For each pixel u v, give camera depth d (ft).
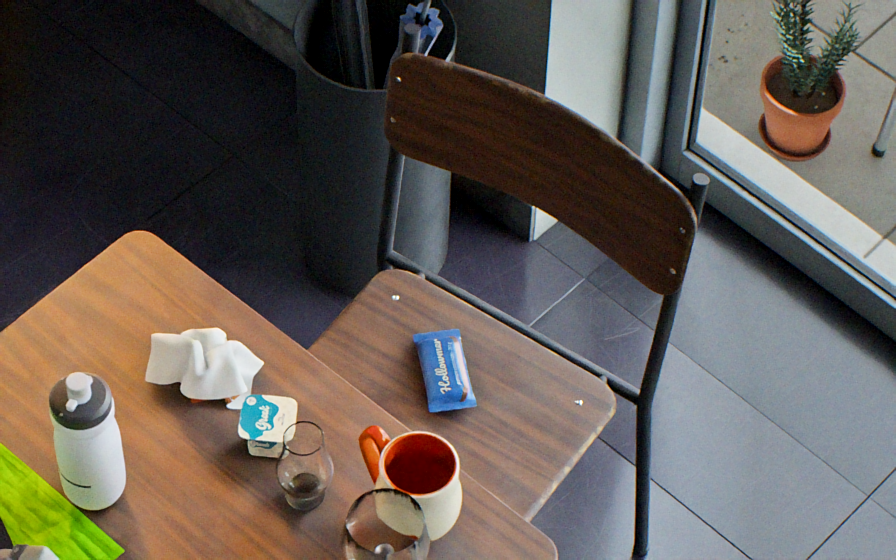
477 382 10.162
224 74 13.336
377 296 10.470
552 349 10.295
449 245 12.501
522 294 12.277
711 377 11.878
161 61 13.434
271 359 9.124
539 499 9.800
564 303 12.221
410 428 10.056
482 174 9.930
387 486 8.301
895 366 11.817
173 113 13.195
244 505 8.757
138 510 8.784
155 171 12.961
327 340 10.356
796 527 11.326
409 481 8.645
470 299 10.478
